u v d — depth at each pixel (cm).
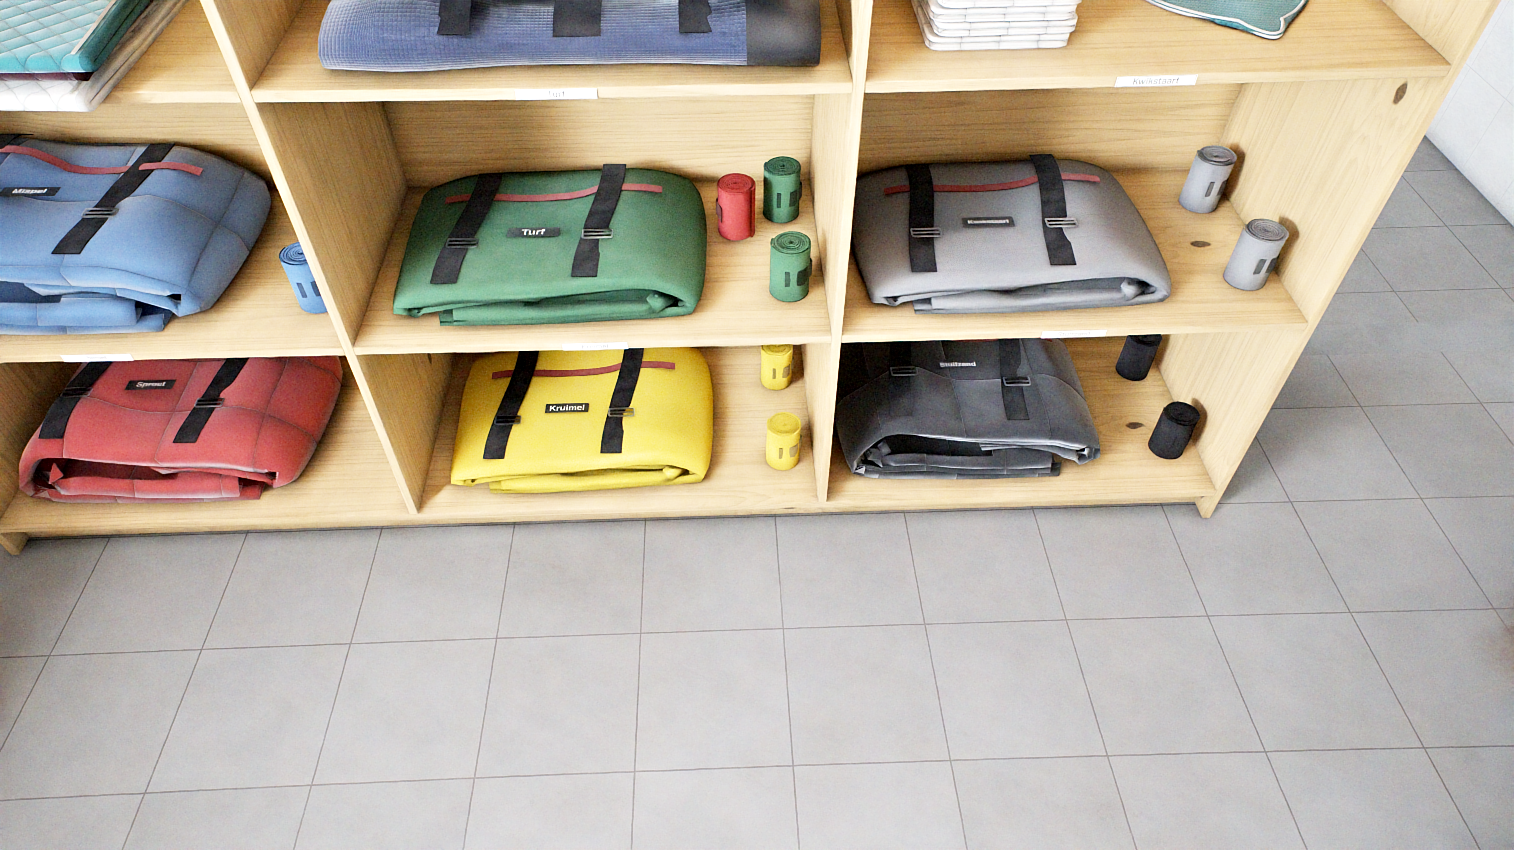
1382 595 215.3
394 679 201.6
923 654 205.3
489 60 146.9
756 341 184.6
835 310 179.8
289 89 146.0
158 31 157.0
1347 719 195.8
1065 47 154.8
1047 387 222.6
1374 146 167.4
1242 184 208.5
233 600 214.7
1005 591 215.8
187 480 217.0
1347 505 232.2
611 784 186.6
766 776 187.6
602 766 189.0
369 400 192.1
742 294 192.6
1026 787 186.2
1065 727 194.3
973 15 150.7
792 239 185.2
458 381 246.7
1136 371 244.1
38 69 137.9
